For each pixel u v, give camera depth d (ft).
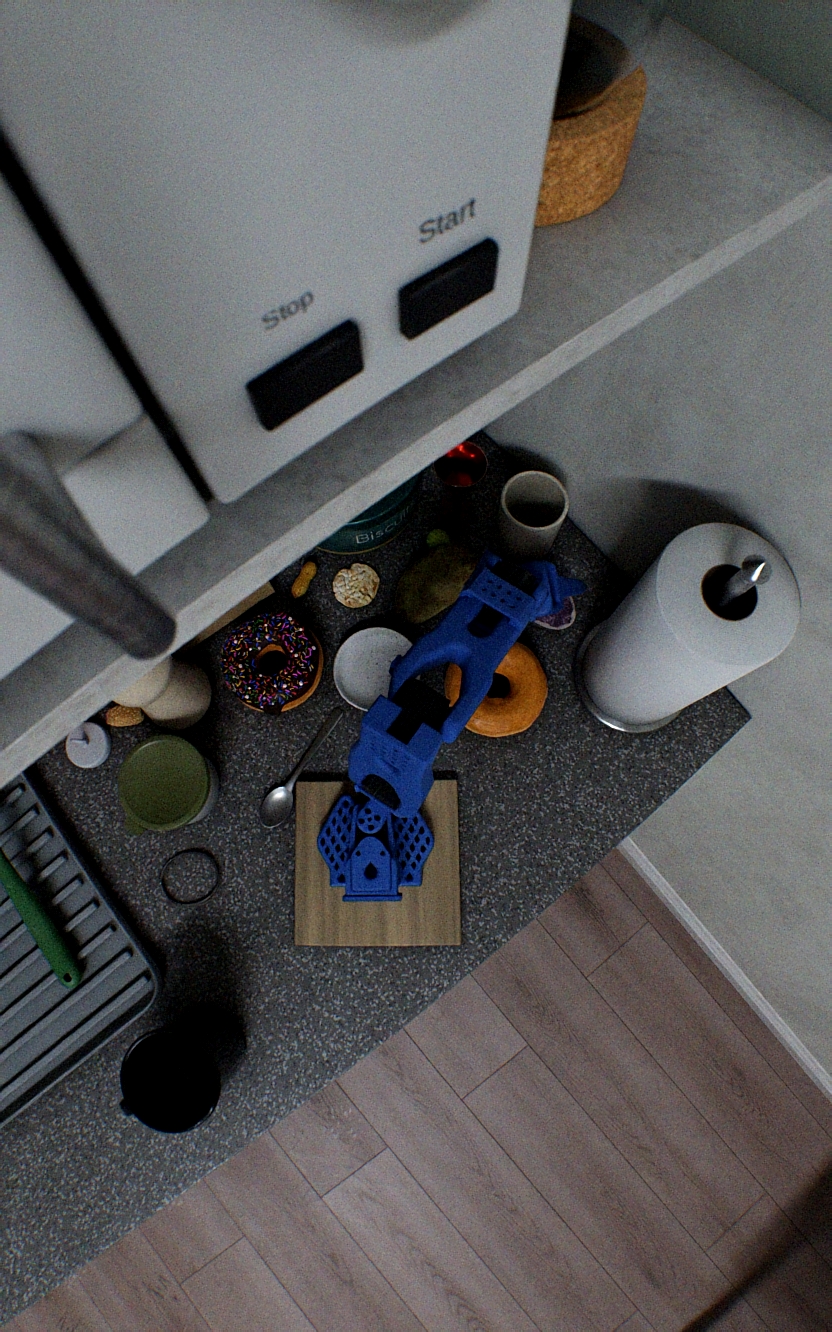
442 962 1.997
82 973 1.981
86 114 0.250
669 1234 4.154
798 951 3.182
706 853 3.463
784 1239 4.111
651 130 0.783
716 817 3.031
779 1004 4.070
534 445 2.269
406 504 2.153
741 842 2.958
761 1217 4.160
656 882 4.642
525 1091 4.469
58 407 0.369
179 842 2.107
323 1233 4.209
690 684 1.602
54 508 0.260
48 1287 1.725
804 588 1.587
